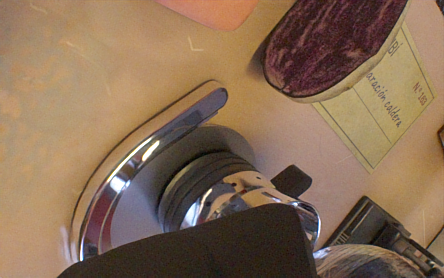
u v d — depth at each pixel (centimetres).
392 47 38.7
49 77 24.4
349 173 44.2
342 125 40.0
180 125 28.9
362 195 47.4
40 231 28.6
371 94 40.2
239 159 32.3
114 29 25.2
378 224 49.1
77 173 28.1
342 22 28.8
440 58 43.5
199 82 29.9
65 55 24.4
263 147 36.0
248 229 6.5
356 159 43.8
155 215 32.8
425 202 56.1
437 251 61.9
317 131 38.7
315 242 32.2
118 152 28.2
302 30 29.9
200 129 31.4
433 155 51.7
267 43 30.7
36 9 22.6
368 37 27.6
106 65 25.9
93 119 27.0
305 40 29.5
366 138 42.8
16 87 23.8
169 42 27.4
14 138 24.9
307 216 31.7
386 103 42.0
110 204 28.8
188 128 29.4
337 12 29.2
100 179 28.1
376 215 48.0
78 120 26.5
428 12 39.3
